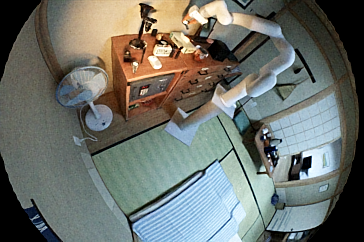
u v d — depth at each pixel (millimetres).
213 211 1116
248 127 1995
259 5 724
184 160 1330
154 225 829
